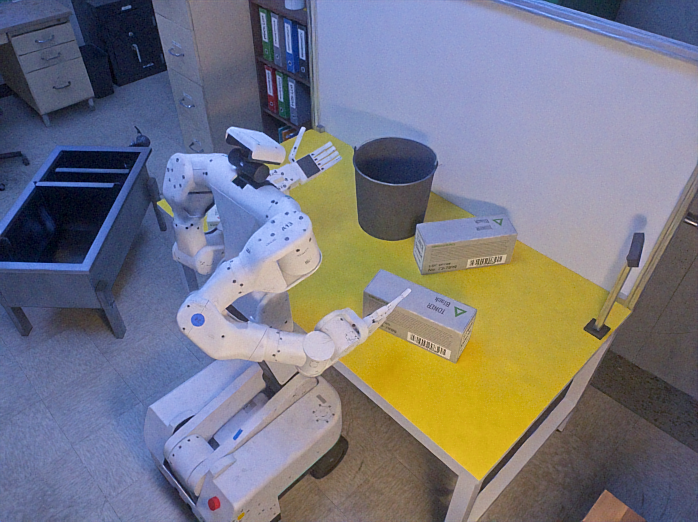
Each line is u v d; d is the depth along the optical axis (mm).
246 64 3238
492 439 1475
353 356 1667
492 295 1846
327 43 2278
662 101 1449
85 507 2093
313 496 2126
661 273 1961
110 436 2301
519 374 1623
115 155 2947
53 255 2758
